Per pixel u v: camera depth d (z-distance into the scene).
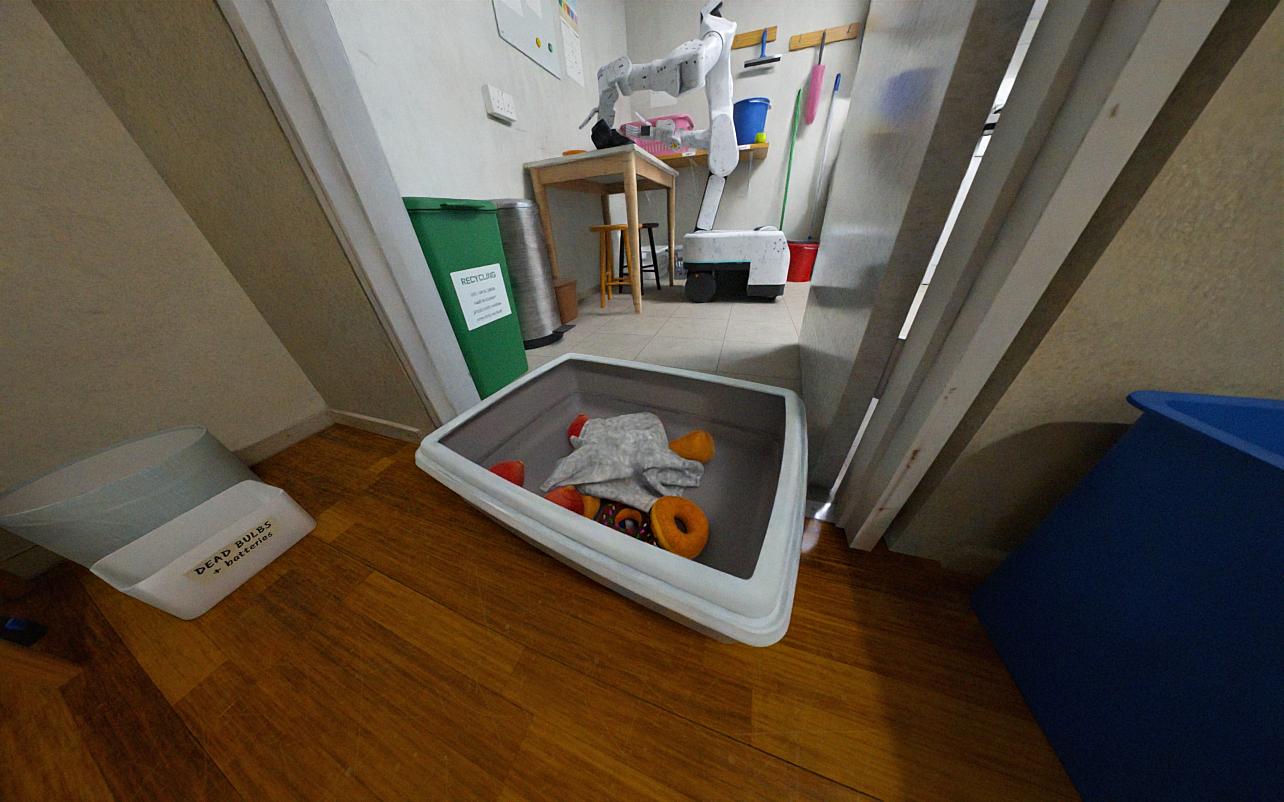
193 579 0.363
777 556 0.258
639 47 2.123
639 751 0.259
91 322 0.459
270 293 0.584
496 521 0.463
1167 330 0.201
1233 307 0.184
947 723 0.258
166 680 0.313
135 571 0.379
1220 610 0.160
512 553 0.442
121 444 0.472
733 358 1.018
